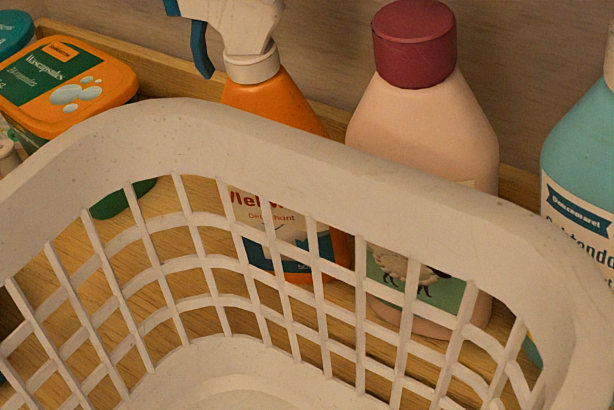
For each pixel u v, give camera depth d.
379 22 0.385
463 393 0.504
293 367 0.499
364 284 0.400
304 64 0.666
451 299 0.497
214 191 0.695
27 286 0.644
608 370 0.259
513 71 0.525
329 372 0.475
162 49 0.796
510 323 0.539
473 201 0.331
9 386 0.567
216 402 0.526
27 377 0.571
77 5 0.846
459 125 0.403
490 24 0.510
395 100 0.399
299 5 0.618
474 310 0.508
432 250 0.352
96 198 0.432
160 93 0.804
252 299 0.479
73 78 0.645
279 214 0.538
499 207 0.326
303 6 0.616
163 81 0.783
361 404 0.472
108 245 0.448
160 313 0.492
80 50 0.679
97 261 0.445
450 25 0.375
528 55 0.507
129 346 0.482
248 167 0.405
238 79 0.465
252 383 0.530
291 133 0.386
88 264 0.440
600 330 0.272
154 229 0.461
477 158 0.412
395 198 0.348
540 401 0.318
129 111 0.424
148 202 0.699
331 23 0.609
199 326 0.583
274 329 0.570
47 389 0.560
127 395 0.488
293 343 0.480
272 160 0.389
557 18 0.473
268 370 0.520
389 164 0.357
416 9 0.389
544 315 0.308
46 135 0.598
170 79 0.772
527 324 0.324
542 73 0.510
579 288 0.287
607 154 0.348
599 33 0.460
